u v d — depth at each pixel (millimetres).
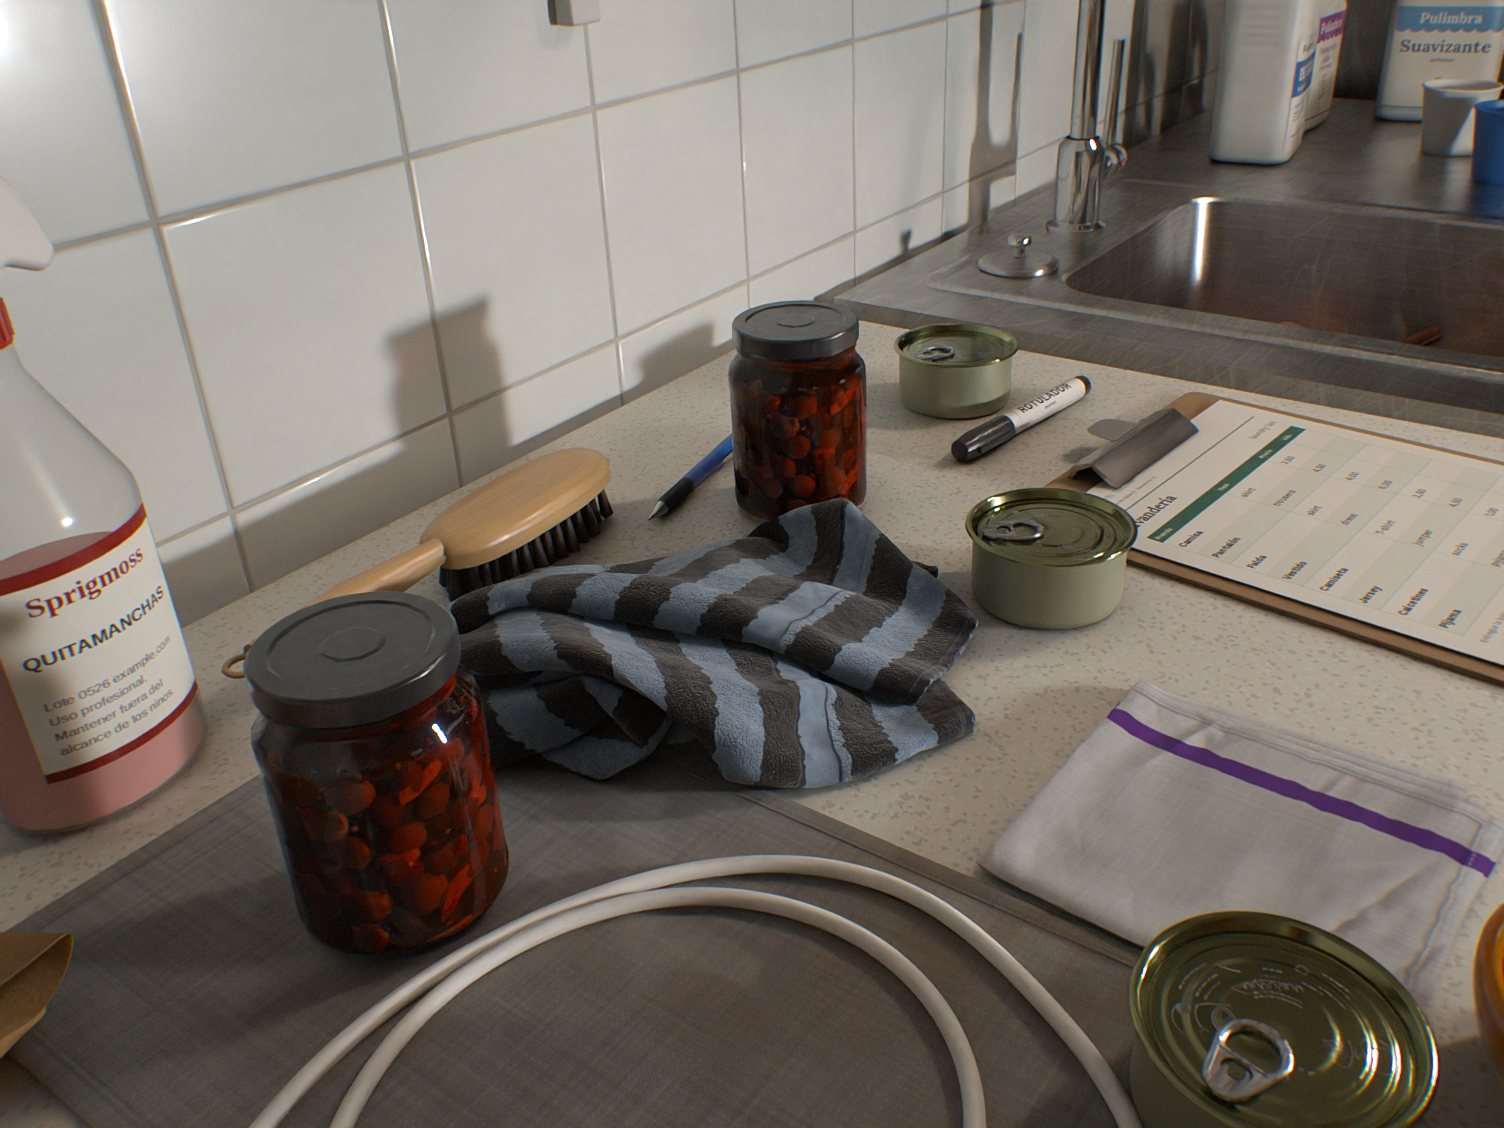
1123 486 743
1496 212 1211
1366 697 565
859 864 485
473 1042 421
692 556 647
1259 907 454
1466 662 580
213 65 623
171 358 643
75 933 472
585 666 525
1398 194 1281
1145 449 769
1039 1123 385
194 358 654
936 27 1140
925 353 854
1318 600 627
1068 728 555
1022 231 1213
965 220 1272
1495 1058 362
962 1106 392
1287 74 1359
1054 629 621
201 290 647
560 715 533
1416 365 891
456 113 746
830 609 600
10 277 573
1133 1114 380
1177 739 538
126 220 608
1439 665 583
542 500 684
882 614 618
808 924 459
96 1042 428
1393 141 1480
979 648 612
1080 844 486
